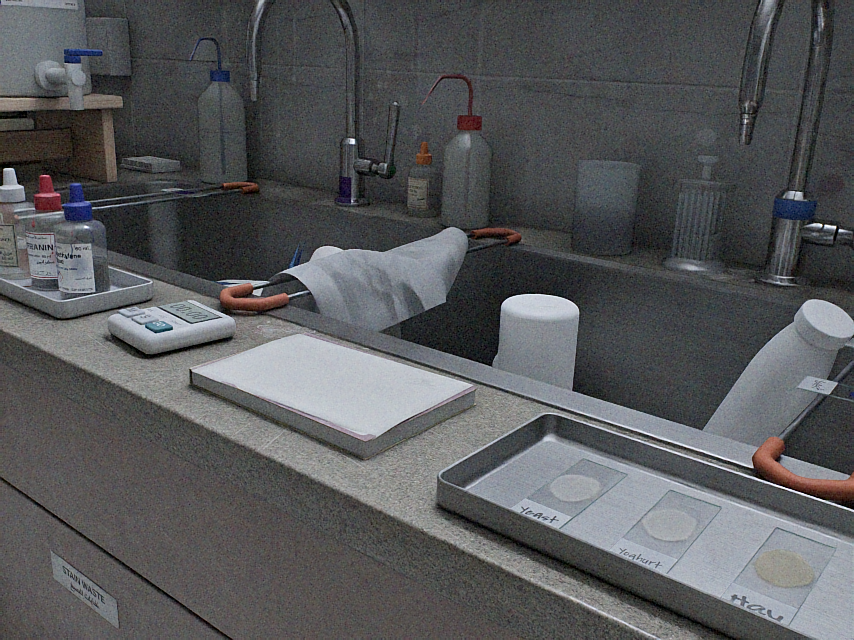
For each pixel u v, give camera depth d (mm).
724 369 792
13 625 866
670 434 470
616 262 869
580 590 334
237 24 1335
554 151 1020
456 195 1130
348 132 1135
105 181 1284
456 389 502
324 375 516
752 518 388
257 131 1360
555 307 588
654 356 835
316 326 635
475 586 360
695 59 888
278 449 444
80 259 659
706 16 871
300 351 554
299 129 1297
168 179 1334
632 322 844
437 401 483
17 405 738
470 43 1063
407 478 418
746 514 392
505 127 1057
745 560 355
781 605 325
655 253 930
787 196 785
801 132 772
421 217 1091
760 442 681
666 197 942
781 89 840
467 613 433
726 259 914
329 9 1203
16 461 767
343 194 1154
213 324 594
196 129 1462
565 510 390
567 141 1006
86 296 647
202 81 1422
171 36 1449
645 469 430
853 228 766
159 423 500
